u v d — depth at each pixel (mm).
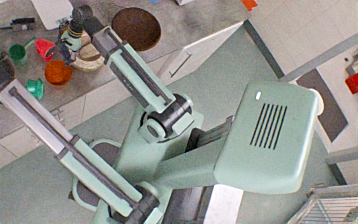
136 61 903
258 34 2847
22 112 690
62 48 1053
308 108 436
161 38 1442
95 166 766
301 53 2531
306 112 433
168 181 951
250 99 498
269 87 495
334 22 2111
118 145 1864
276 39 2693
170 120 921
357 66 3307
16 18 1195
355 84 3275
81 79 1233
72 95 1199
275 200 2490
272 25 2647
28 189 1807
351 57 3615
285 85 484
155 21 1379
